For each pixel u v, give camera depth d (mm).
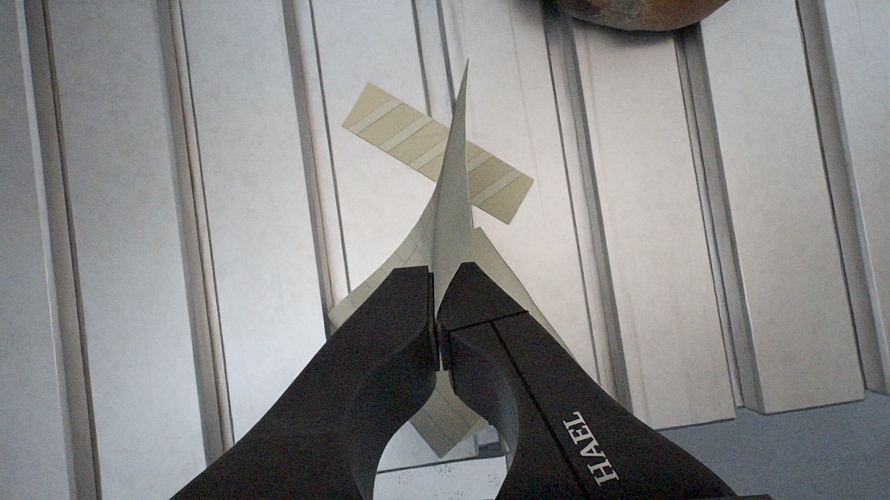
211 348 193
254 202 184
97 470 190
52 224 186
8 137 184
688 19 173
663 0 162
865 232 187
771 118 189
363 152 185
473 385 107
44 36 196
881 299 186
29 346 180
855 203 189
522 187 185
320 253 186
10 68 185
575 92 193
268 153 185
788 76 189
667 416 183
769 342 185
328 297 188
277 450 84
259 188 184
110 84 185
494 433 193
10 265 182
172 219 183
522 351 97
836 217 198
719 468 918
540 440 81
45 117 190
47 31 198
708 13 174
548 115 187
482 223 185
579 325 184
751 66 189
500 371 95
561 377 92
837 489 919
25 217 182
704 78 190
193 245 190
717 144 188
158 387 180
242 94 186
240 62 186
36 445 179
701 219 186
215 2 187
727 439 920
